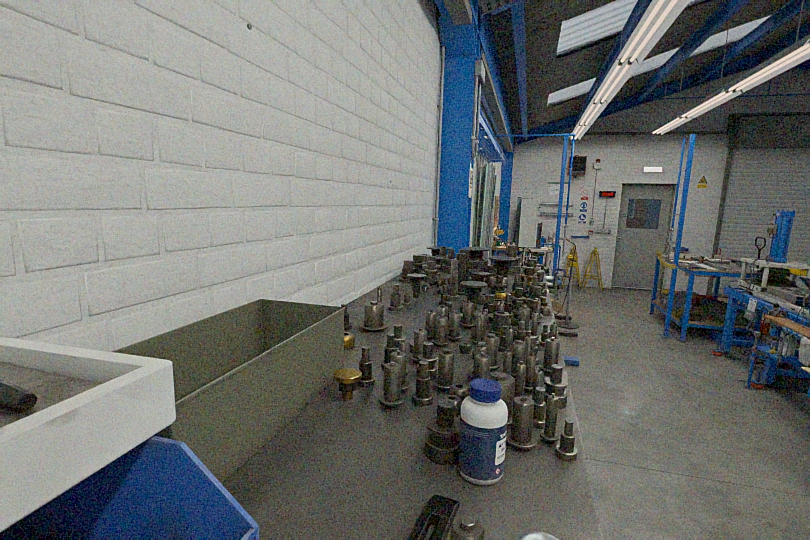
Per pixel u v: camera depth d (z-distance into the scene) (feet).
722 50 21.882
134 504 1.322
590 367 15.248
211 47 2.677
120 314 2.203
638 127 27.868
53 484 0.993
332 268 4.596
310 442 2.124
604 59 17.336
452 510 1.614
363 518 1.629
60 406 1.031
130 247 2.219
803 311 11.928
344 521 1.611
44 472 0.972
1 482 0.889
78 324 1.997
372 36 5.211
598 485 8.843
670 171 27.778
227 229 2.924
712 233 27.686
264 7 3.136
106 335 2.133
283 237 3.628
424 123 7.971
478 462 1.805
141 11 2.192
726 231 27.332
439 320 3.527
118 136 2.109
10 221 1.704
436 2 7.600
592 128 28.588
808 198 25.969
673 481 9.039
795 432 11.170
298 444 2.104
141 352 2.130
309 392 2.500
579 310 23.411
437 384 2.740
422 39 7.385
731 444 10.518
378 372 3.004
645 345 17.826
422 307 4.859
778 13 17.214
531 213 17.008
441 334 3.541
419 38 7.225
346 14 4.459
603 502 8.342
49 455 0.980
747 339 17.830
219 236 2.852
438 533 1.500
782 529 7.765
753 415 12.029
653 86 22.631
